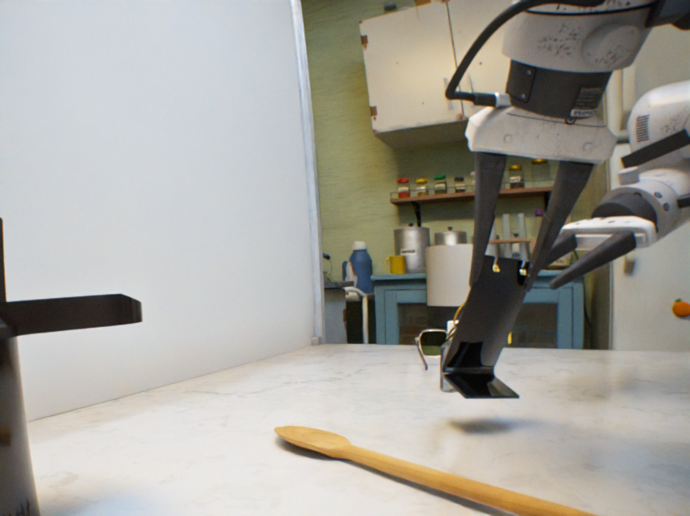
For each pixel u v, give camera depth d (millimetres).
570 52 217
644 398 429
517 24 233
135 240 656
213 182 792
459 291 1407
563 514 205
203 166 770
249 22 876
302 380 691
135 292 659
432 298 1495
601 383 512
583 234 441
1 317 225
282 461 373
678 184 406
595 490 251
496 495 241
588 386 505
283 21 990
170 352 717
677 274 1045
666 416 367
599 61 204
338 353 935
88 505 305
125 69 623
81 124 571
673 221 404
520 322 1894
